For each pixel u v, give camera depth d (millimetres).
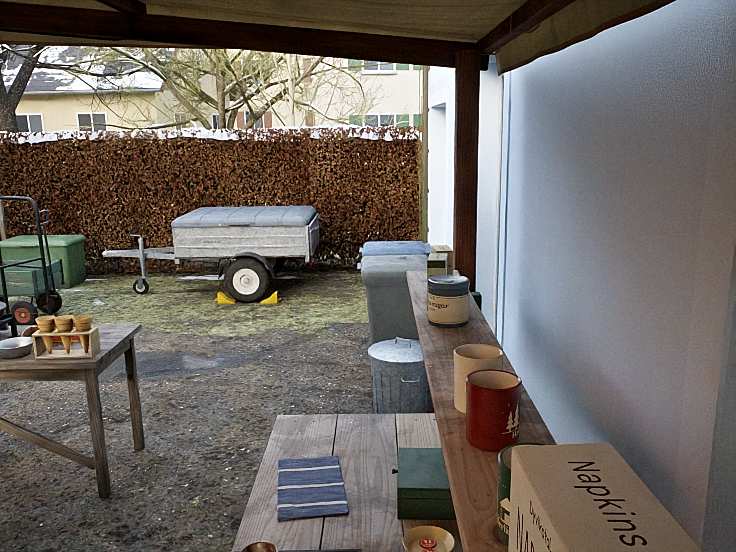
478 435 899
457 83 1916
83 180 7980
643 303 1095
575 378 1480
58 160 7900
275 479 1754
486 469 853
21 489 3304
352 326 5911
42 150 7905
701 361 887
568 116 1506
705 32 878
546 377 1735
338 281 7642
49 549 2825
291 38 1954
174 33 1953
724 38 817
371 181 8644
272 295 6725
